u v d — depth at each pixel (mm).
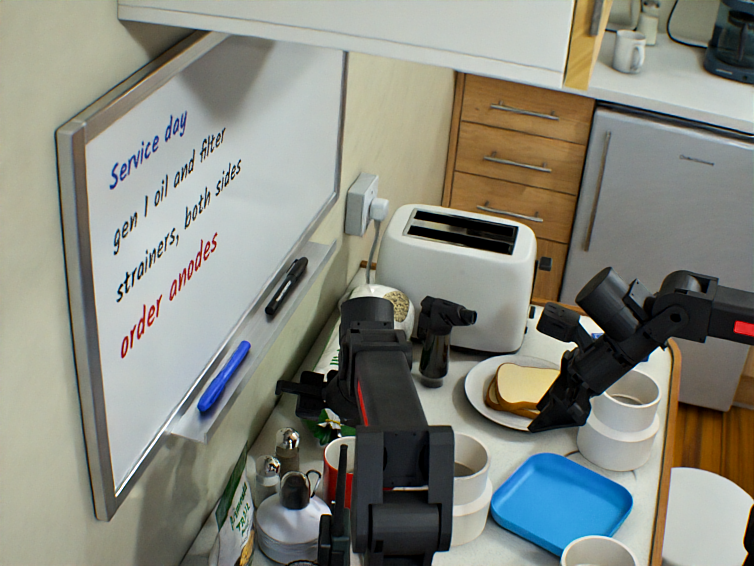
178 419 1181
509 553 1396
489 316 1732
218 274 1224
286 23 821
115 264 948
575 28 757
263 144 1275
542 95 2554
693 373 2784
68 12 781
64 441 945
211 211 1157
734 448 2750
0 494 840
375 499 899
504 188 2719
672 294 1178
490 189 2732
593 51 762
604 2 803
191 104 1033
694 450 2736
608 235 2653
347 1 797
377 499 899
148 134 953
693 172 2493
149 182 981
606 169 2562
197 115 1055
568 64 773
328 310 1842
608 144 2482
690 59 2731
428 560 919
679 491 1943
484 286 1705
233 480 1233
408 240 1717
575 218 2668
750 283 2595
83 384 944
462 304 1731
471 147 2686
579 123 2563
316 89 1435
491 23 773
